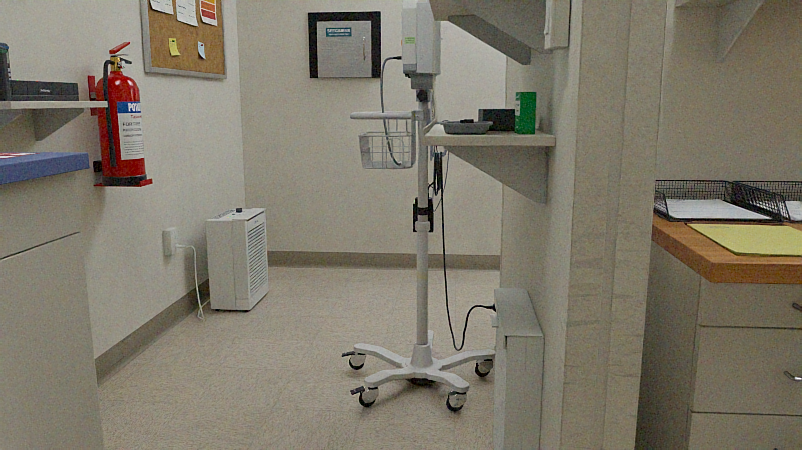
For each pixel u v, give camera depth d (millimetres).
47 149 1971
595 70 940
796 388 1137
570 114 1023
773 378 1138
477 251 3776
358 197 3783
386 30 3582
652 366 1400
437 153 2078
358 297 3294
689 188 1723
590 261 996
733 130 1697
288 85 3695
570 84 1026
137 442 1887
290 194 3819
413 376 2216
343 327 2856
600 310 1012
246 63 3693
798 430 1152
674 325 1264
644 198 969
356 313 3045
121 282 2429
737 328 1127
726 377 1146
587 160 967
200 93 3153
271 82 3701
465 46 3558
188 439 1905
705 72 1676
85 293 1510
